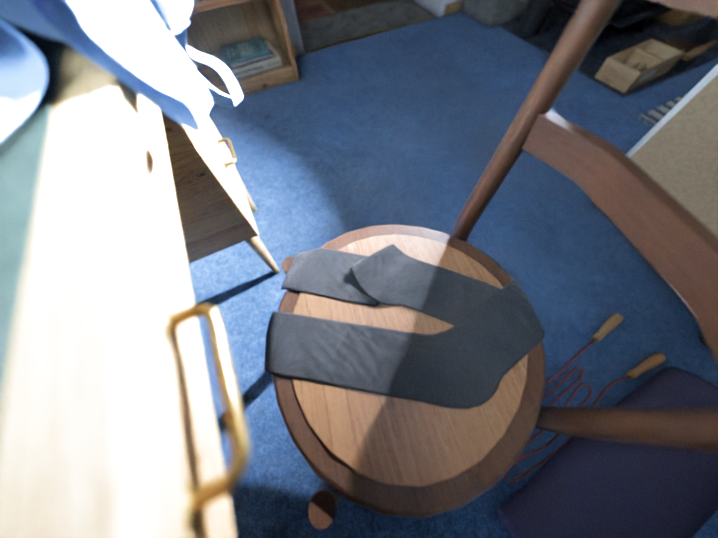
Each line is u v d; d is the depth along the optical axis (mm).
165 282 195
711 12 187
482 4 1768
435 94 1445
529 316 387
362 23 1894
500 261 941
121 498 81
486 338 372
